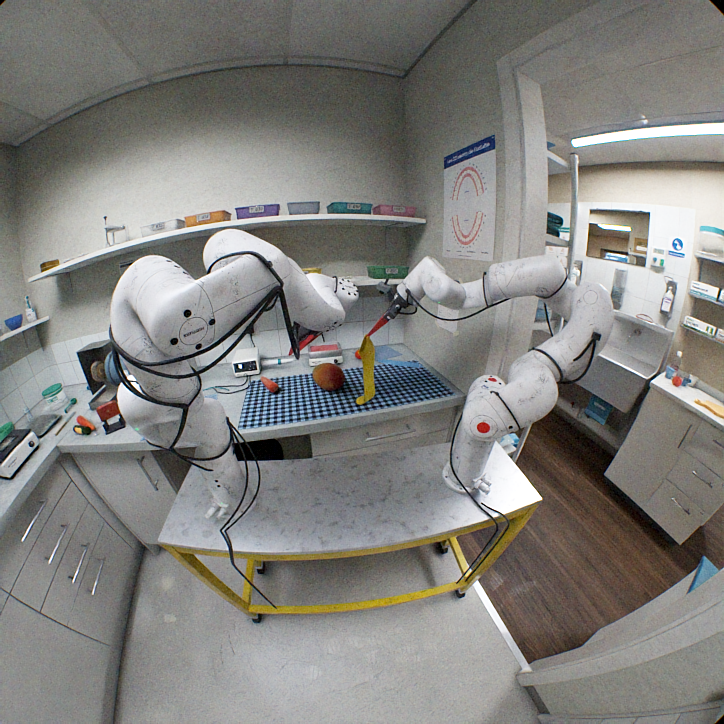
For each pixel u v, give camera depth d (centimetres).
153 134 67.2
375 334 139.9
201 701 35.3
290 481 64.7
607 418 144.5
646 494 89.8
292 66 69.8
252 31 42.2
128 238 80.1
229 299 25.3
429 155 86.4
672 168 60.3
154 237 74.0
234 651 61.3
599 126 71.8
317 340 132.6
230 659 57.3
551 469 154.5
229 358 123.4
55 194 57.4
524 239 55.9
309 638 72.7
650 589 50.0
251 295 27.6
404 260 127.5
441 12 34.8
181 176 81.8
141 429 35.3
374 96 85.9
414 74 74.0
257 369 109.2
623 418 130.3
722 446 43.9
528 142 44.1
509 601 79.6
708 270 61.3
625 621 34.3
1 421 48.7
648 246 102.4
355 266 122.6
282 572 103.1
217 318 25.2
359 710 42.6
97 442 61.2
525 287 45.0
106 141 58.5
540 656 49.4
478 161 62.4
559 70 26.9
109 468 69.1
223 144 81.2
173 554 44.9
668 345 97.4
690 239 68.1
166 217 87.7
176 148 74.8
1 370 52.2
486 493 55.3
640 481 96.3
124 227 77.3
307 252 113.8
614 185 111.9
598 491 125.0
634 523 91.3
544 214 54.2
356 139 95.3
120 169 68.7
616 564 74.3
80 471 67.1
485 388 48.3
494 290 49.9
